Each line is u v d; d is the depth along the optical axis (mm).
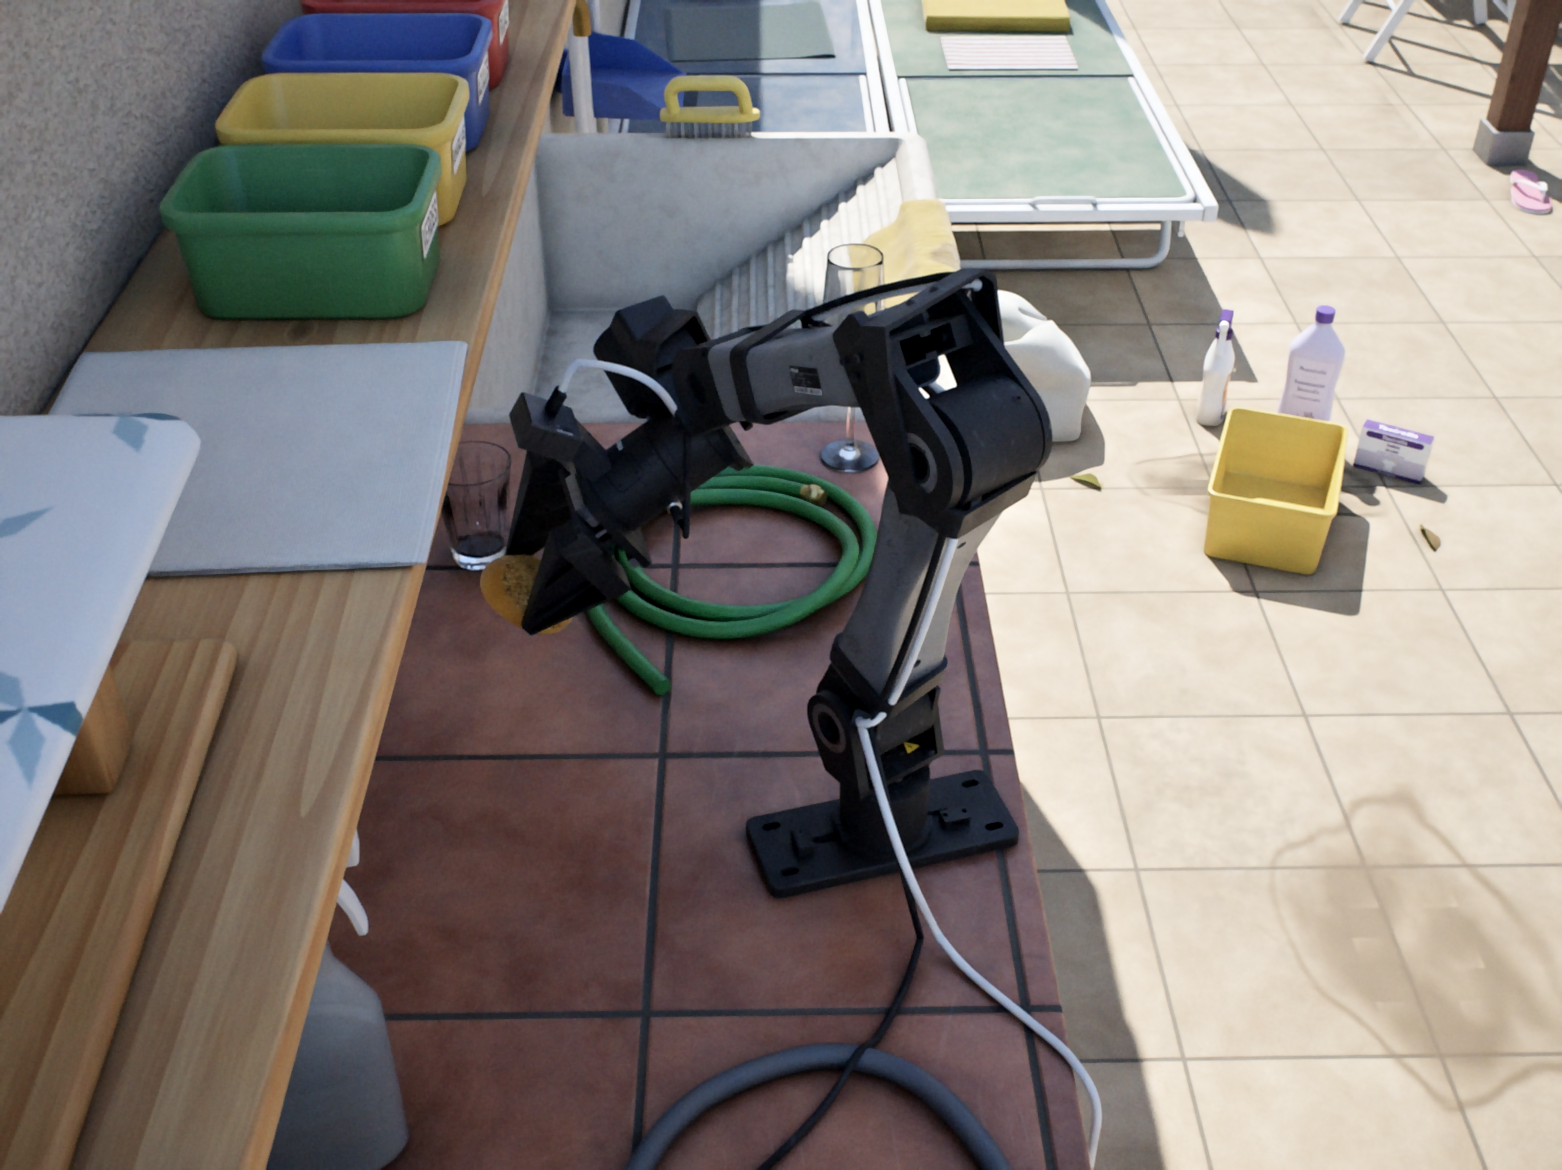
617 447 1240
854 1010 1109
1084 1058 2149
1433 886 2390
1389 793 2543
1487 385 3534
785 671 1390
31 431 613
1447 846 2453
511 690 1369
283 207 975
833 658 1140
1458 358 3627
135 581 552
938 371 1024
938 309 1010
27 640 515
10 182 819
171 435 615
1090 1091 1061
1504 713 2691
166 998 550
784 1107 1048
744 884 1199
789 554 1523
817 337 1024
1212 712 2690
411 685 1373
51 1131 495
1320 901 2366
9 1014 529
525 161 1111
